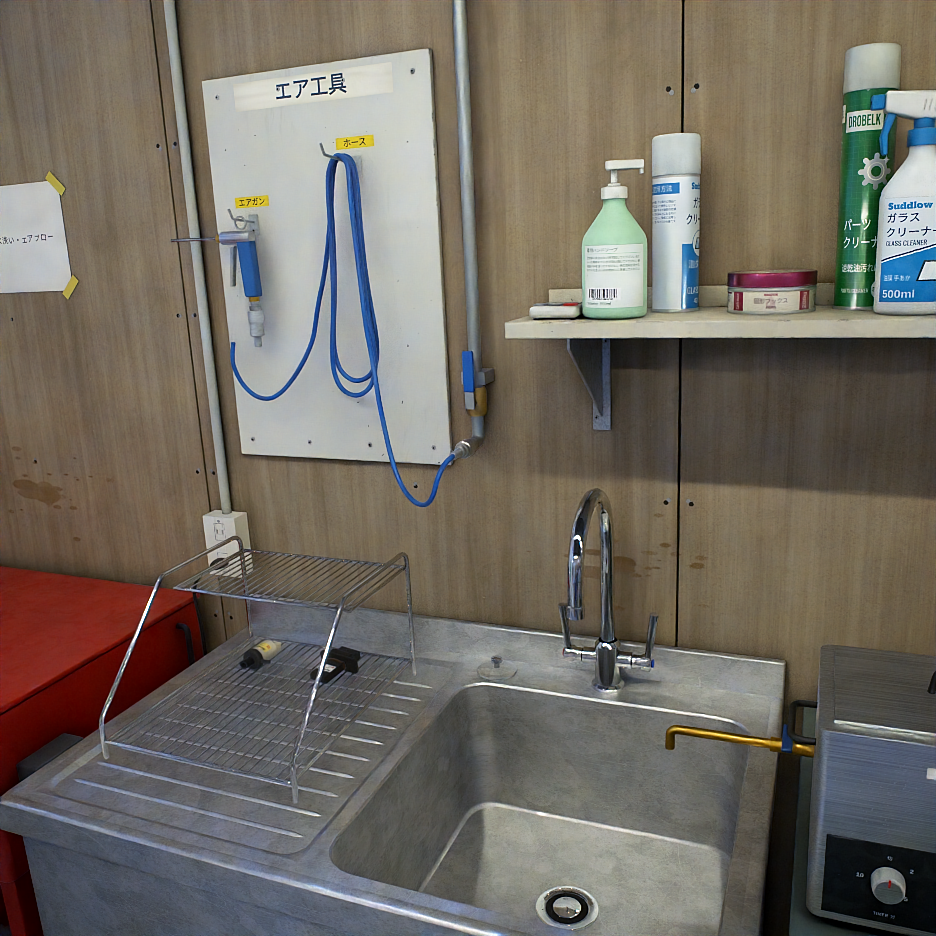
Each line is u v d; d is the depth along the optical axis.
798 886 0.974
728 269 1.260
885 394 1.221
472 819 1.464
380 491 1.572
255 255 1.494
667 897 1.267
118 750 1.322
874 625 1.303
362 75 1.383
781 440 1.290
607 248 1.113
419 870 1.310
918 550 1.255
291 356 1.560
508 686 1.451
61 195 1.680
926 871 0.852
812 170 1.188
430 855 1.346
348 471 1.588
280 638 1.673
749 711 1.335
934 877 0.851
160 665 1.663
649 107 1.246
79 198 1.668
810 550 1.313
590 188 1.305
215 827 1.133
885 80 1.049
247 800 1.187
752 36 1.175
